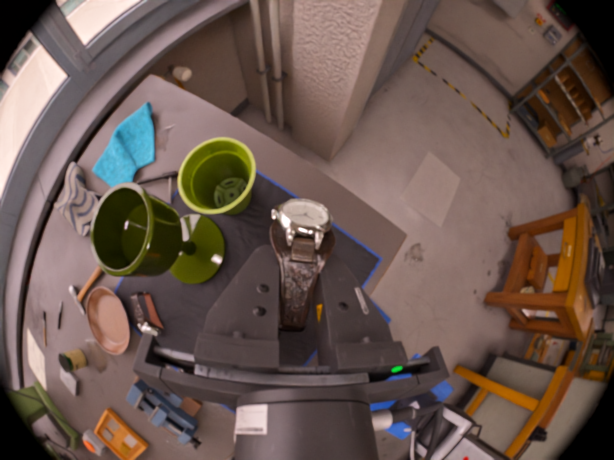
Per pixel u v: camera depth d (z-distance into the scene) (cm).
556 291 67.2
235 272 40.2
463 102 157.8
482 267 132.5
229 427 34.5
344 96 80.7
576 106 77.7
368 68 70.4
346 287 13.4
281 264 13.9
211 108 45.8
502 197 143.4
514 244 137.3
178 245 24.9
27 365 26.9
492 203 141.5
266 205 42.5
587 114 70.9
